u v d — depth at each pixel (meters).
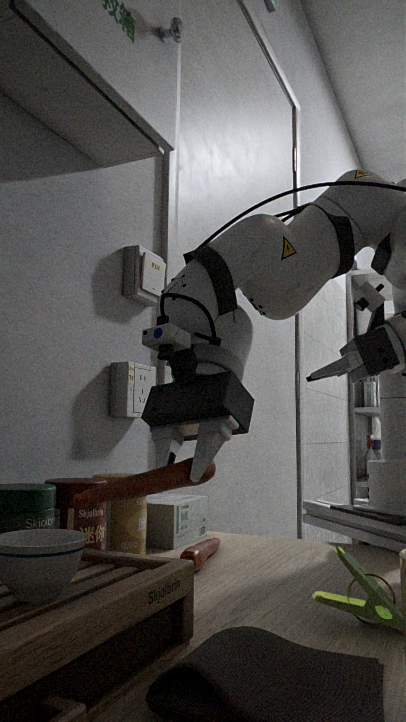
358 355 0.697
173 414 0.554
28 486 0.579
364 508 0.853
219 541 0.783
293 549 0.786
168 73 0.819
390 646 0.427
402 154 3.401
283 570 0.664
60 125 0.759
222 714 0.307
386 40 2.421
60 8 0.592
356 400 2.954
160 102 0.791
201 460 0.518
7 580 0.339
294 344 1.890
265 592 0.570
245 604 0.529
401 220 0.529
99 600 0.324
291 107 2.008
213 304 0.572
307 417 1.986
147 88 0.758
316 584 0.603
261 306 0.619
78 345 0.805
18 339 0.695
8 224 0.689
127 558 0.440
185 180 1.166
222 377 0.546
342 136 2.966
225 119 1.396
